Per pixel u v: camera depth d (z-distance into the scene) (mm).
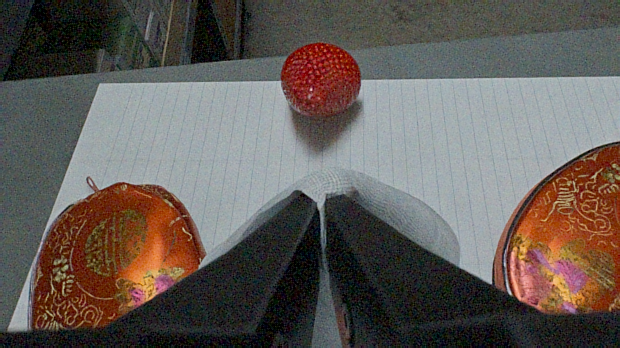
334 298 84
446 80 242
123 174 225
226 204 213
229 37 1215
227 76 254
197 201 214
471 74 243
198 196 216
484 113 229
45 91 257
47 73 521
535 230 176
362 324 59
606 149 194
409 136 225
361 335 61
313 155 223
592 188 181
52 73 521
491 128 224
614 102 228
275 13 1470
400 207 119
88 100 252
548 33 255
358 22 1424
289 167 221
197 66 260
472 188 208
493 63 246
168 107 245
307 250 73
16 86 261
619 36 250
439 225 148
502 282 171
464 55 250
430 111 232
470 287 50
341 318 77
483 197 206
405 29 1395
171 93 250
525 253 172
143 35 665
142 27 664
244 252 62
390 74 247
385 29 1400
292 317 62
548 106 229
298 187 90
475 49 252
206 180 220
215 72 256
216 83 252
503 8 1413
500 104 232
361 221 73
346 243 66
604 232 169
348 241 65
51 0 600
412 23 1406
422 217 132
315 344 111
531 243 173
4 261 206
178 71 259
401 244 63
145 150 232
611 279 159
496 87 237
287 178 218
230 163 224
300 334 69
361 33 1398
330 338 105
